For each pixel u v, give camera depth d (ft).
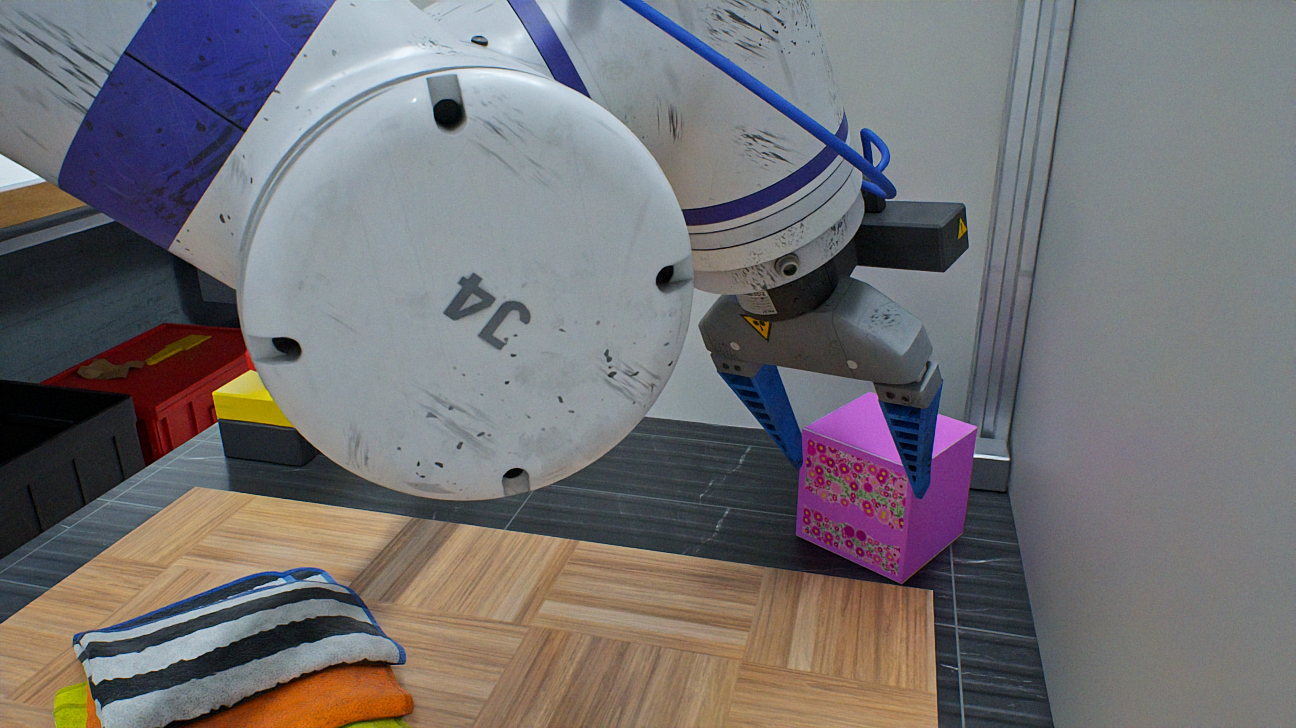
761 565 1.860
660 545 1.929
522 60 1.061
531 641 1.642
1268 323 0.782
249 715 1.371
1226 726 0.794
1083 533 1.367
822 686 1.530
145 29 0.605
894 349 1.431
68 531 2.001
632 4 1.028
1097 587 1.260
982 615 1.706
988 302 2.064
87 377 5.940
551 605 1.737
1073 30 1.815
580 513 2.049
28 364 6.333
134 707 1.320
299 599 1.608
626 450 2.325
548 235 0.641
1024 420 1.983
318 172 0.591
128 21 0.601
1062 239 1.736
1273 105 0.812
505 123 0.607
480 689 1.531
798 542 1.935
